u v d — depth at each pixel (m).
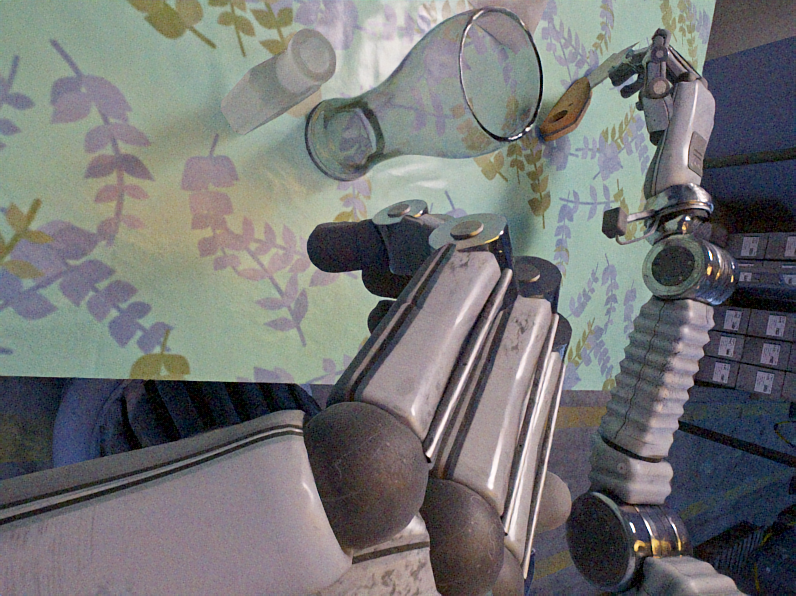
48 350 0.296
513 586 0.072
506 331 0.086
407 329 0.061
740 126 1.723
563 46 0.561
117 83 0.298
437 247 0.078
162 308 0.334
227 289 0.360
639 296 0.768
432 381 0.055
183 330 0.345
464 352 0.062
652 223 0.467
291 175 0.378
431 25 0.440
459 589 0.055
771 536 4.307
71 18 0.279
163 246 0.328
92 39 0.287
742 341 2.272
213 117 0.336
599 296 0.692
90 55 0.288
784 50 1.258
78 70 0.285
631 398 0.446
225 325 0.363
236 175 0.352
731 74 1.414
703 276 0.400
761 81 1.420
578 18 0.570
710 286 0.411
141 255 0.321
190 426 0.529
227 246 0.355
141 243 0.320
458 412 0.071
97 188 0.300
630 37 0.645
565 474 2.037
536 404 0.080
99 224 0.303
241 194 0.356
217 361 0.363
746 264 2.326
